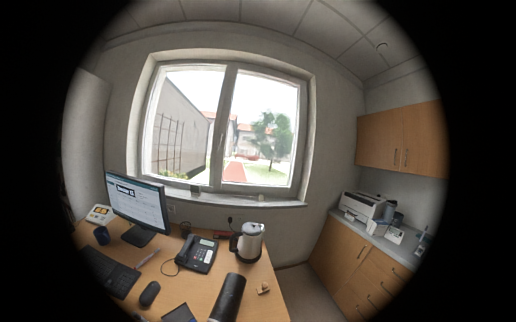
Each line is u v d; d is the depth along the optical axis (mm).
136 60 424
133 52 397
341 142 803
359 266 366
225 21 514
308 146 817
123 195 346
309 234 850
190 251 401
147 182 380
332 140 779
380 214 519
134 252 263
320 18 370
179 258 332
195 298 199
